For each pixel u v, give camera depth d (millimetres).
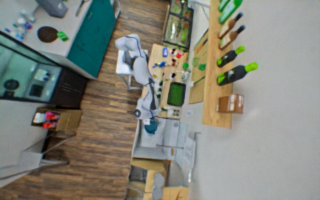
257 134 372
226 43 505
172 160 1250
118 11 2110
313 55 254
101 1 1442
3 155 989
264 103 369
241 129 444
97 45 1628
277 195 272
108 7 1664
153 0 2497
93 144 1729
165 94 1231
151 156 1156
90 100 1826
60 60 1192
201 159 687
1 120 939
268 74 371
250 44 473
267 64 380
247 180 368
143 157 1103
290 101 292
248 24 500
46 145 1532
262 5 433
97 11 1415
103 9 1542
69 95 1436
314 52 253
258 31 439
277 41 354
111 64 2011
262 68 398
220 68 541
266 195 298
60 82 1237
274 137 316
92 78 1865
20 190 1379
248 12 510
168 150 1176
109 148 1777
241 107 385
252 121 402
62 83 1271
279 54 342
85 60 1421
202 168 654
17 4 872
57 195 1485
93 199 1593
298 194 232
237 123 471
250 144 390
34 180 1445
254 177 347
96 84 1891
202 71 908
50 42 1020
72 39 1088
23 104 1125
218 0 637
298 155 251
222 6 581
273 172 297
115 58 2048
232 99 408
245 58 491
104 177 1685
